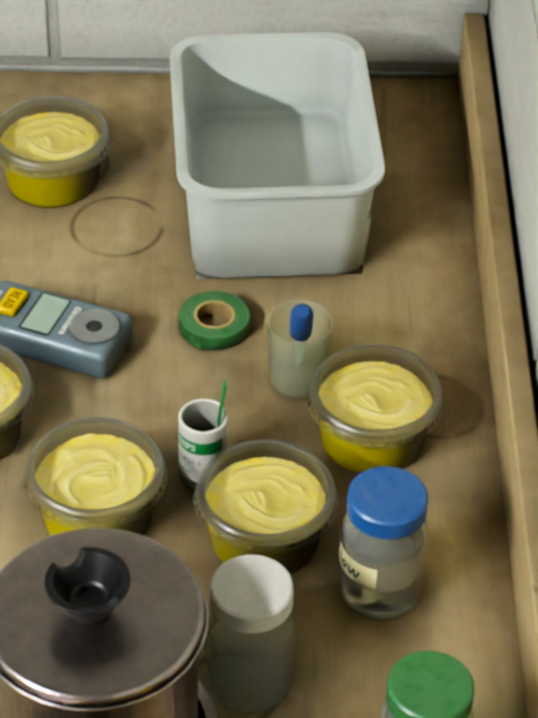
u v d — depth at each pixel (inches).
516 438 57.46
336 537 58.39
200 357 63.50
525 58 62.87
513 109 65.48
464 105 71.52
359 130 66.91
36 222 67.91
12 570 50.16
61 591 48.78
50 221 67.96
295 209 63.87
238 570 52.44
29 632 48.84
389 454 59.36
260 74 69.61
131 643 48.68
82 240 67.31
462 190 69.51
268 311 65.05
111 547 50.76
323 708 54.15
